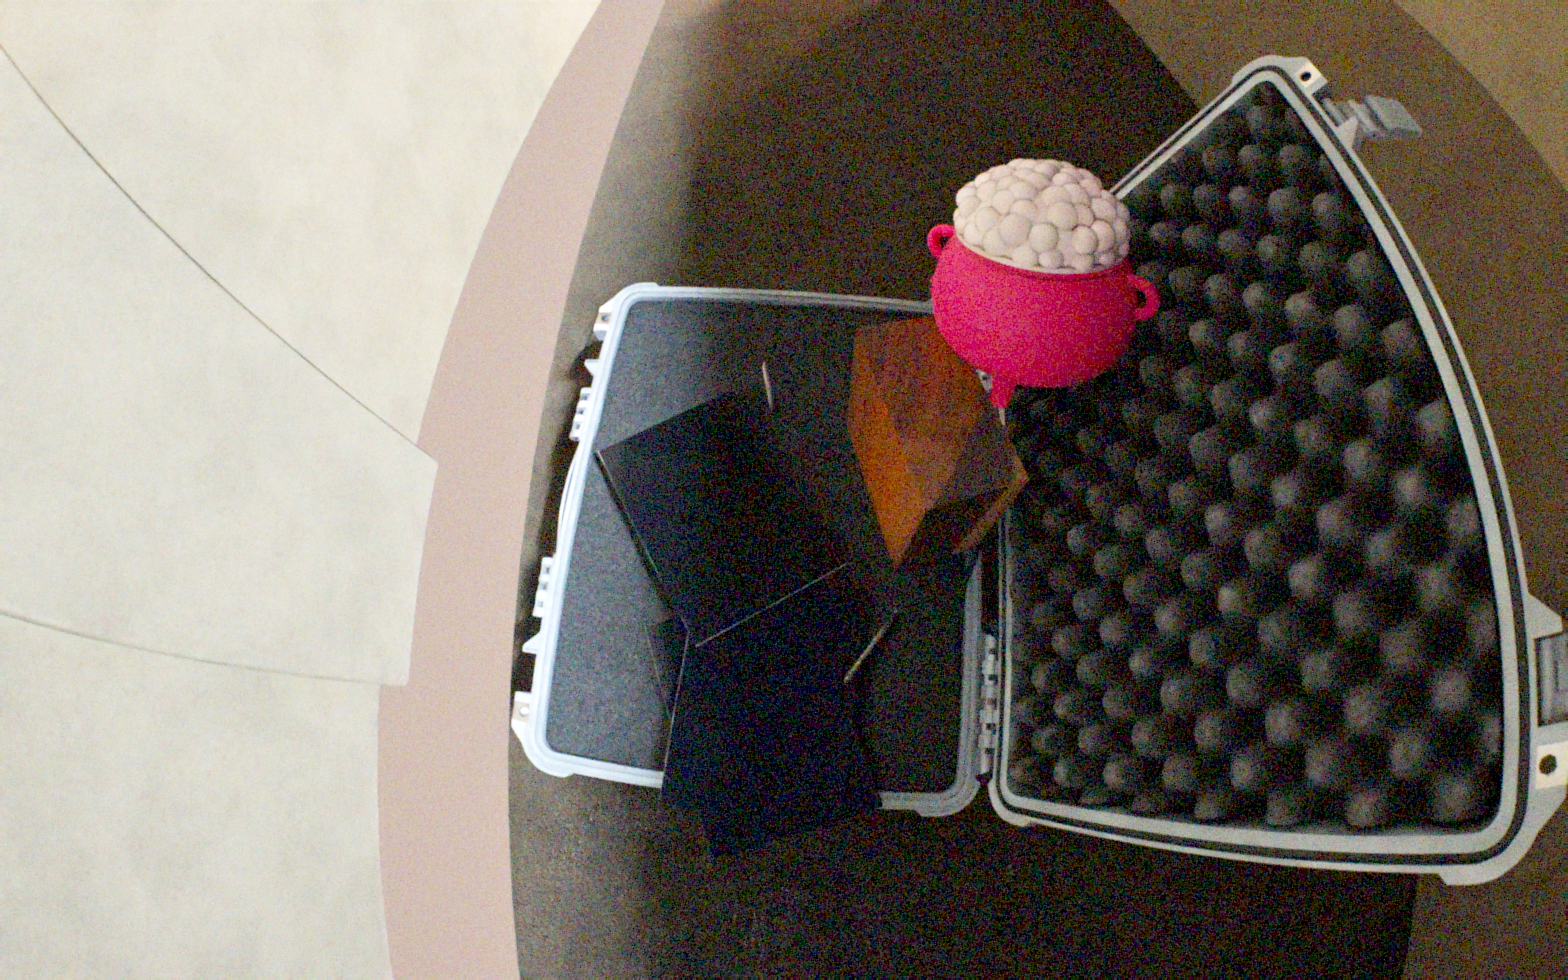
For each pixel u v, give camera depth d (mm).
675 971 507
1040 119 985
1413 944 392
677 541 494
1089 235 277
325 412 476
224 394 334
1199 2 894
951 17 1157
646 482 515
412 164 622
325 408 475
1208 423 330
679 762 428
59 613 161
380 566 572
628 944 517
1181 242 344
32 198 103
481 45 714
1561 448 310
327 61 398
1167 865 533
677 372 579
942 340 413
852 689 460
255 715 382
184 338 281
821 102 984
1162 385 357
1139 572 344
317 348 499
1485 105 296
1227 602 268
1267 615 247
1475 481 138
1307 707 214
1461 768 120
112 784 193
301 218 437
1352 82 560
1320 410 237
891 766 450
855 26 1118
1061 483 428
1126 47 1167
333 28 384
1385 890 461
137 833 202
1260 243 264
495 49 762
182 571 287
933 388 397
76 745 168
